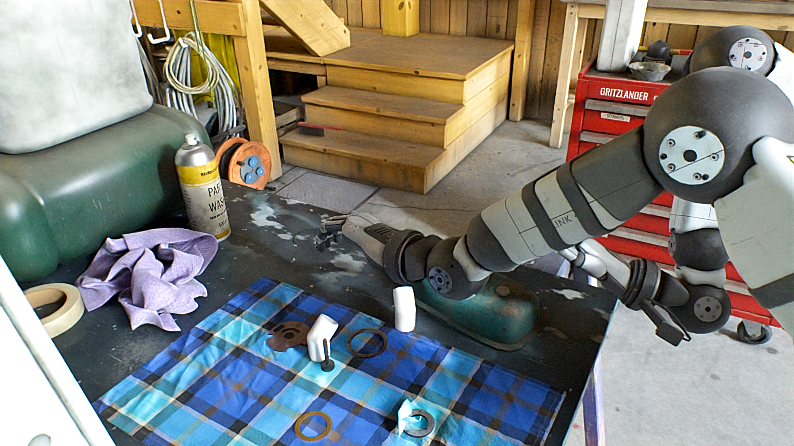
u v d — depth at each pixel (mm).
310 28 3238
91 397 650
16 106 794
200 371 682
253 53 2696
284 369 682
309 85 4722
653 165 368
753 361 1796
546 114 3843
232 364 692
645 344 1875
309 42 3259
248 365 690
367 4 4130
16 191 769
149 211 945
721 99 330
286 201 1078
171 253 831
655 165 366
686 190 358
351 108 3131
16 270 789
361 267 875
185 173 879
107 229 885
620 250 1880
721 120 327
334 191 2926
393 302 796
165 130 960
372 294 813
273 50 3582
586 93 1698
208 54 2758
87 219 850
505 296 726
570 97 3316
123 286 833
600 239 1898
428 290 772
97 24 867
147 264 792
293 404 633
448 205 2775
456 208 2746
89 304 802
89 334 748
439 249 580
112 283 831
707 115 331
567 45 3090
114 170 874
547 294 805
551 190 443
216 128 3386
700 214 640
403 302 724
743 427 1572
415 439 588
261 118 2859
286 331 741
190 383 665
